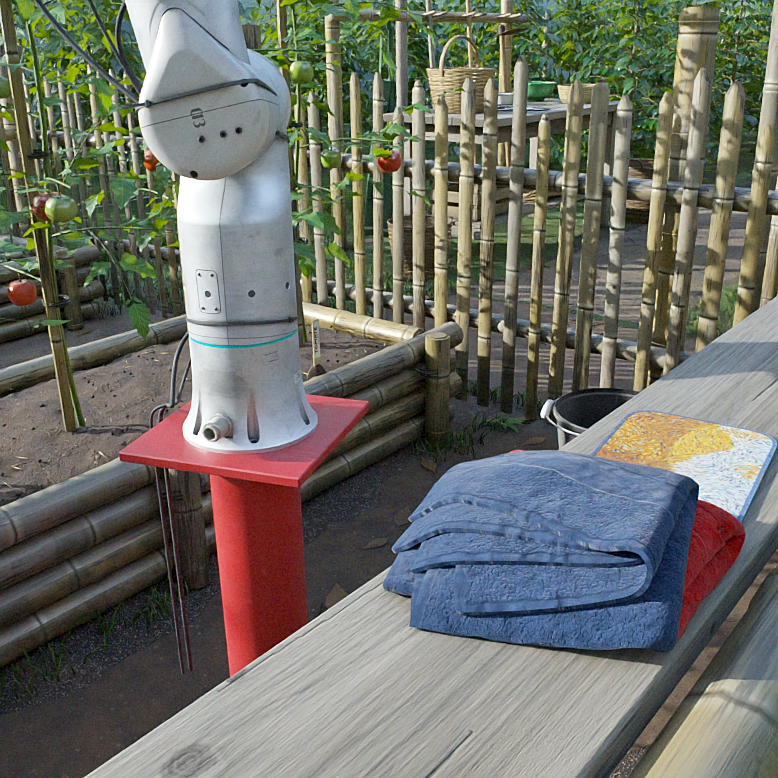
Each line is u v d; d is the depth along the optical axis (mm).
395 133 2409
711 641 1748
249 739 458
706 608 558
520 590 534
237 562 1072
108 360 2559
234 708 479
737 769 441
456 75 4450
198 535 1894
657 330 2438
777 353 1004
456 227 4658
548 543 553
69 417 2026
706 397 885
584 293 2458
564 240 2448
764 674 504
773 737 467
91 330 3715
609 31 6515
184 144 816
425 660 515
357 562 2035
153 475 1855
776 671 506
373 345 2586
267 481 943
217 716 474
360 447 2433
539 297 2558
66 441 1994
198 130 811
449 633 535
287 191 955
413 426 2586
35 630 1712
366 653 522
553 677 500
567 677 499
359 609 563
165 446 1006
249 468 952
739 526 603
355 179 2285
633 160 5506
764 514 666
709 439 784
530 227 5610
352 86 2756
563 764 439
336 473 2342
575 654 518
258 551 1062
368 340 2627
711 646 1734
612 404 2310
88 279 1766
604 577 527
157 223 1990
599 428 818
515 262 2572
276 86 900
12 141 4099
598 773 449
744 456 751
